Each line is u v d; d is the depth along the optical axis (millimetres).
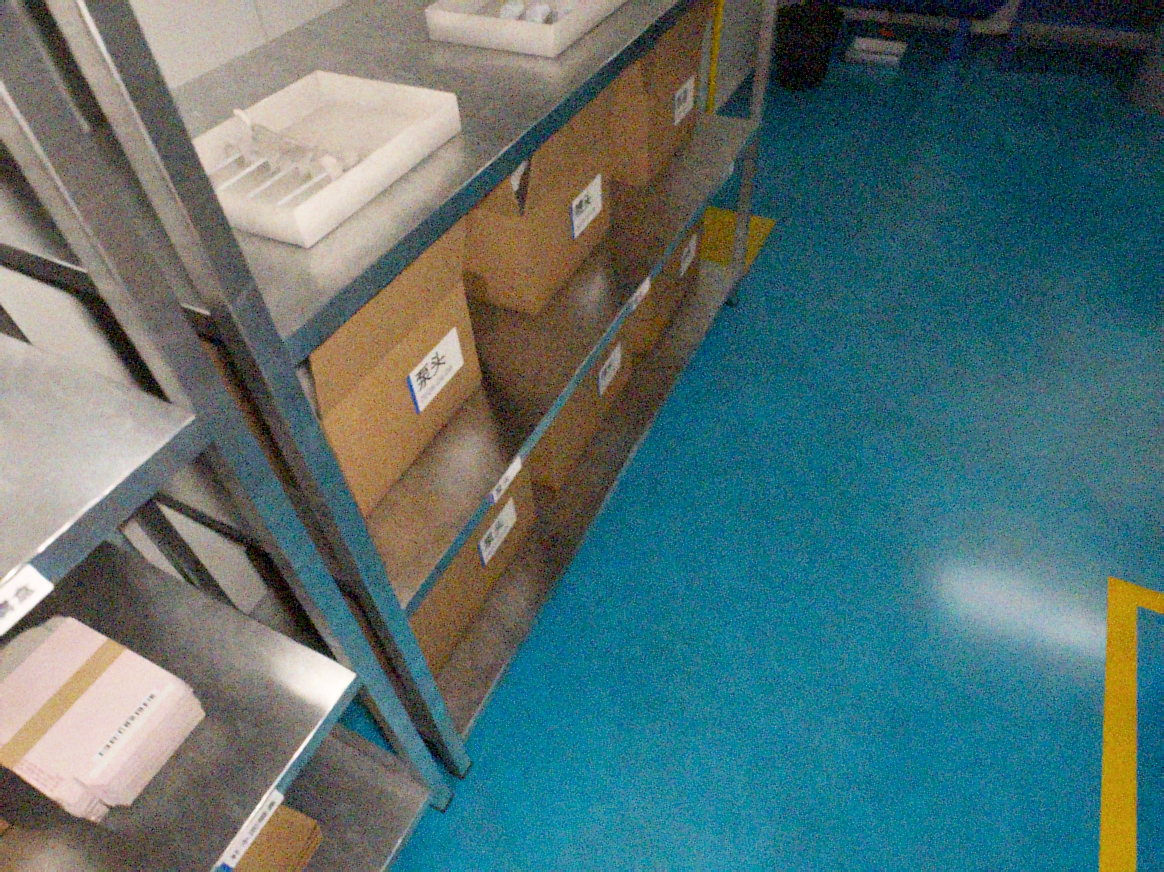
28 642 833
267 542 664
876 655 1399
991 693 1338
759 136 1776
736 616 1470
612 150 1535
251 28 1063
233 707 824
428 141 777
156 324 478
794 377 1931
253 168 754
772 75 3255
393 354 937
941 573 1512
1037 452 1717
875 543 1570
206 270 505
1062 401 1823
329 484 692
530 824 1229
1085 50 3266
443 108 782
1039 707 1317
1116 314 2037
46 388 557
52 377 565
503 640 1330
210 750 792
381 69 958
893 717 1318
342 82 855
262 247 677
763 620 1461
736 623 1459
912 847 1177
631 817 1228
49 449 512
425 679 1016
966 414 1810
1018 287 2141
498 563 1385
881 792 1234
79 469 498
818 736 1302
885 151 2734
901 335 2023
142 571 956
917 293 2146
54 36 843
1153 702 1313
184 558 1172
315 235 674
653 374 1792
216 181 766
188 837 734
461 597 1281
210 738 801
